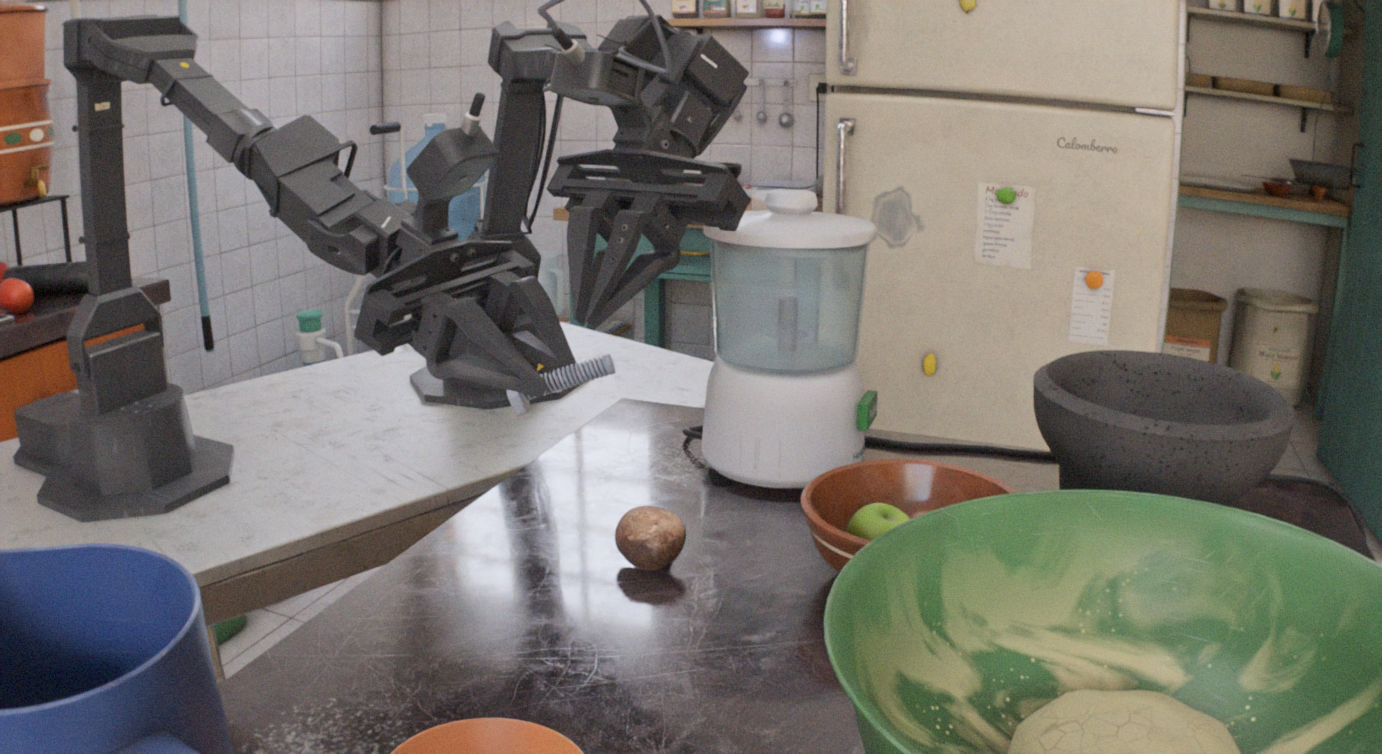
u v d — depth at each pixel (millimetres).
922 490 721
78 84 780
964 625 514
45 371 1348
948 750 462
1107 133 1659
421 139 2957
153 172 2160
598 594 653
